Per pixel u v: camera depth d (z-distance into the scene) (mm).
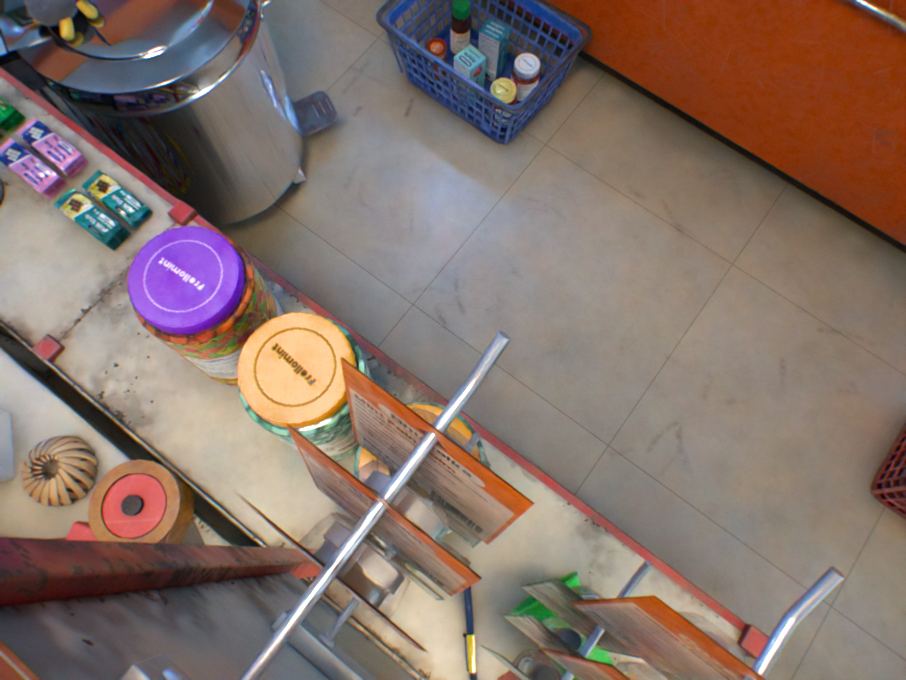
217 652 298
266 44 1386
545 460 1616
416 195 1832
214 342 684
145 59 1213
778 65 1540
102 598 263
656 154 1878
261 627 380
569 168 1862
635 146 1885
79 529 763
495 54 1830
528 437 1633
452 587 274
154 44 1216
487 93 1668
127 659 233
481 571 782
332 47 1980
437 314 1728
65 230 910
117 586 277
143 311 653
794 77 1538
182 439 825
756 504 1589
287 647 381
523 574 781
